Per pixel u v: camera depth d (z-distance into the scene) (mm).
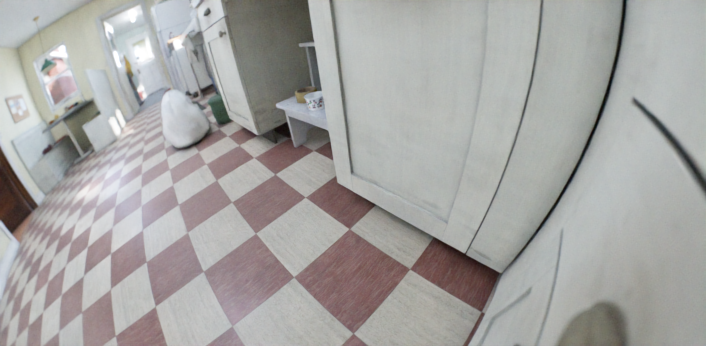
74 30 1347
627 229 71
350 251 627
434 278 524
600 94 151
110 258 591
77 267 514
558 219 228
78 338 265
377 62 393
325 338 431
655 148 54
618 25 93
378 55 382
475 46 255
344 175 679
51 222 768
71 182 1284
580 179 193
